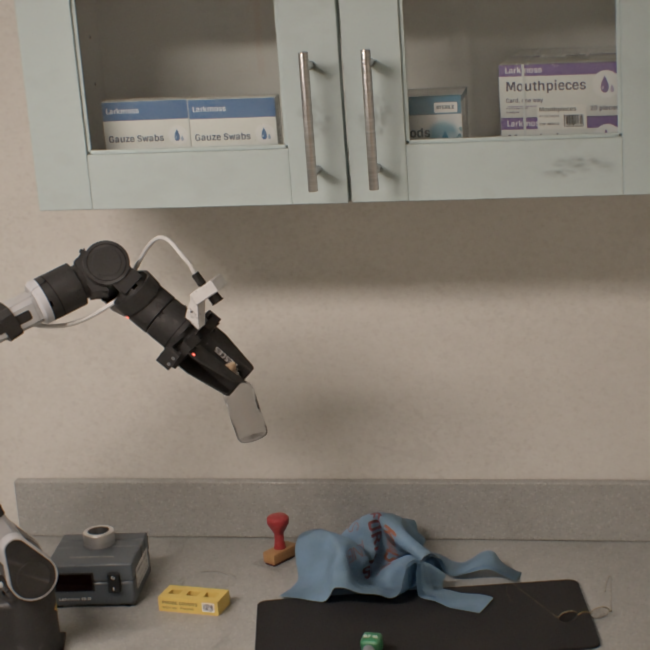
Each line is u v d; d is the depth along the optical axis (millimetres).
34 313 2145
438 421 2506
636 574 2382
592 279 2405
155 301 2165
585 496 2480
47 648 2244
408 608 2316
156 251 2507
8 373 2605
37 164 2202
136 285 2172
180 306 2178
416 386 2496
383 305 2470
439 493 2518
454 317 2456
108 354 2567
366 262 2456
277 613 2328
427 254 2436
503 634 2225
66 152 2191
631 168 2071
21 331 2141
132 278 2165
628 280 2396
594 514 2485
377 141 2115
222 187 2168
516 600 2318
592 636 2204
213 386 2159
